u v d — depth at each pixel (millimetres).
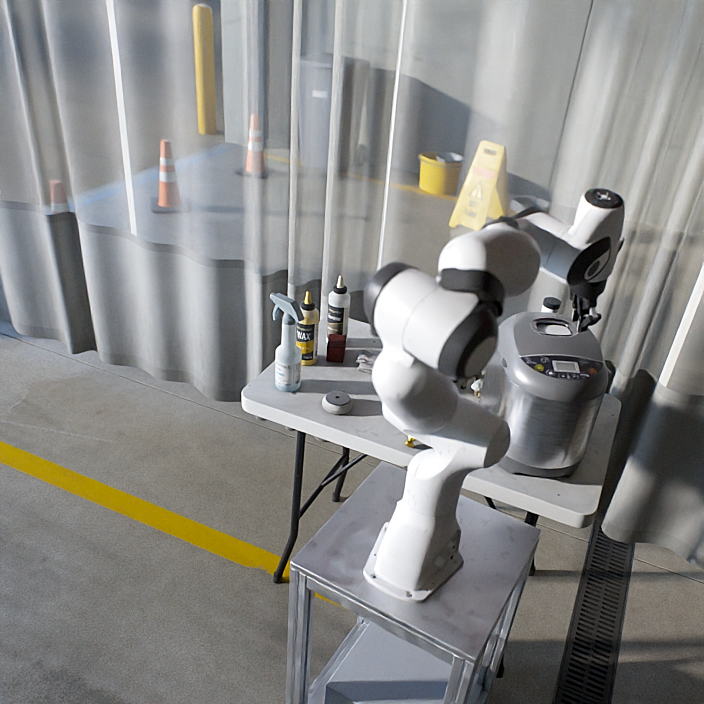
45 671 1910
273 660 2005
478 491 1651
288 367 1807
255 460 2726
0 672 1895
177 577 2218
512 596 1627
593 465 1717
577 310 1448
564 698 1994
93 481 2543
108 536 2333
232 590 2197
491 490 1634
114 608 2100
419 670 1743
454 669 1293
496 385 1661
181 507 2476
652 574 2424
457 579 1401
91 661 1948
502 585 1399
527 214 1255
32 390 2965
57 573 2187
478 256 964
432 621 1310
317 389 1878
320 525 2468
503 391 1596
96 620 2059
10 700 1833
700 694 2046
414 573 1337
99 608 2095
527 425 1559
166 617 2091
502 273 984
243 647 2031
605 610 2274
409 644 1804
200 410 2961
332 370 1964
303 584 1410
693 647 2184
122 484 2544
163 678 1926
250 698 1902
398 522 1381
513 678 2031
